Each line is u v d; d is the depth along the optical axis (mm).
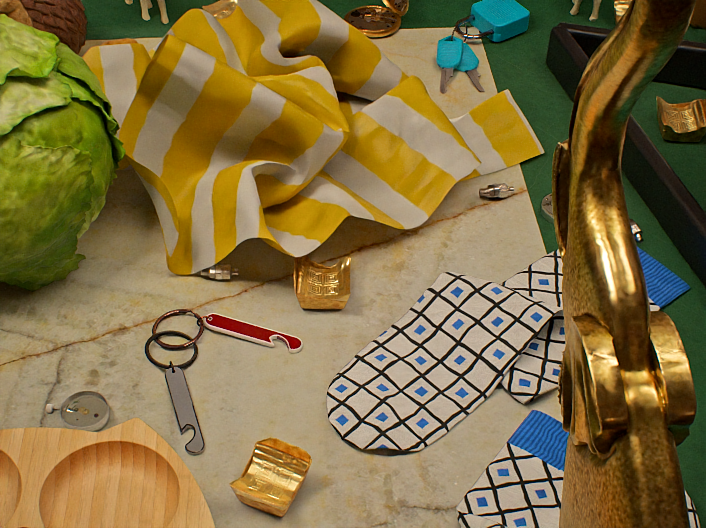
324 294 786
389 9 1010
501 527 665
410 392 744
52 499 637
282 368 757
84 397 731
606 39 383
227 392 743
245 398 740
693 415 390
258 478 690
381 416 726
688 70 951
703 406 750
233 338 772
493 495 697
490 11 992
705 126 901
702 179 890
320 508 690
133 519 635
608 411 387
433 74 959
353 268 816
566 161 435
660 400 392
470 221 850
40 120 722
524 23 993
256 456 695
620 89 388
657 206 852
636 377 396
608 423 387
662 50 363
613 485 392
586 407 406
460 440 725
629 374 397
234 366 756
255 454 695
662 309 803
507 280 811
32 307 783
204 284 802
